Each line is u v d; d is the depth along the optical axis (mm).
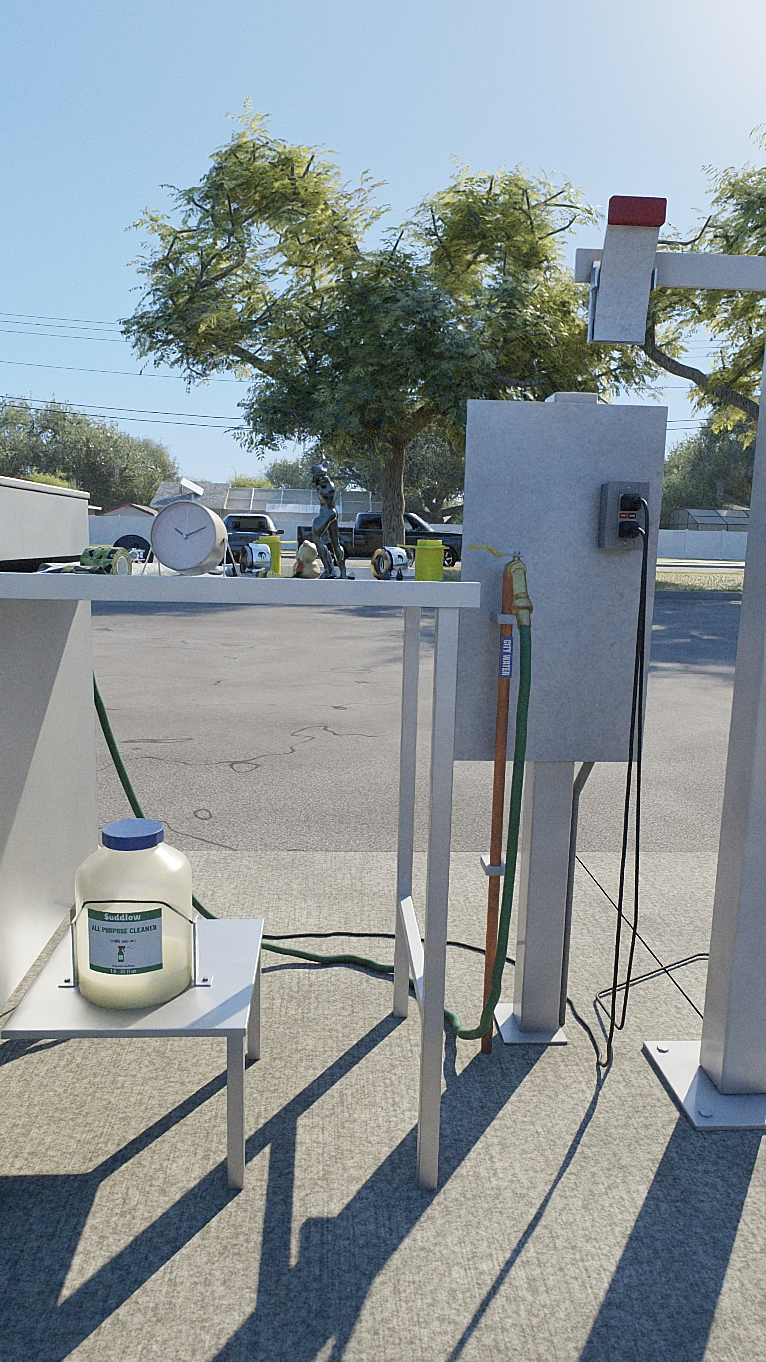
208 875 2610
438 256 23165
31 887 1421
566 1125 1526
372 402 19836
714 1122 1525
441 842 1271
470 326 21464
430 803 1272
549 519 1626
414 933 1635
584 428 1602
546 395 21104
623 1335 1123
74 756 1656
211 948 1556
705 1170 1424
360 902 2442
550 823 1731
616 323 1360
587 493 1622
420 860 2774
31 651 1406
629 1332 1128
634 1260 1241
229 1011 1351
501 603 1647
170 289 19763
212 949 1552
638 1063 1714
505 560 1634
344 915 2355
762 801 1509
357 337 20925
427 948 1298
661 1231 1295
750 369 21693
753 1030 1581
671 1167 1429
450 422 19861
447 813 1265
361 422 20462
